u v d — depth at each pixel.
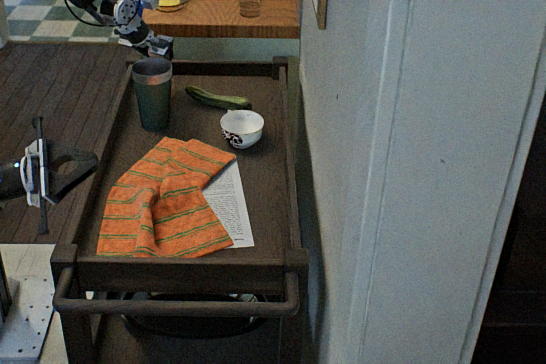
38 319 1.373
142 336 1.317
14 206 2.423
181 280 1.055
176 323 1.344
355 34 0.843
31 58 3.496
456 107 0.599
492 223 0.667
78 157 0.912
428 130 0.612
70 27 3.860
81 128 2.897
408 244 0.682
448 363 0.773
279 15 1.753
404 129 0.612
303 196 1.563
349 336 0.761
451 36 0.564
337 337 0.839
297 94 1.800
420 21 0.558
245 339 1.314
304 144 1.558
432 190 0.647
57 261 1.026
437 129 0.611
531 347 0.964
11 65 3.422
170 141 1.401
